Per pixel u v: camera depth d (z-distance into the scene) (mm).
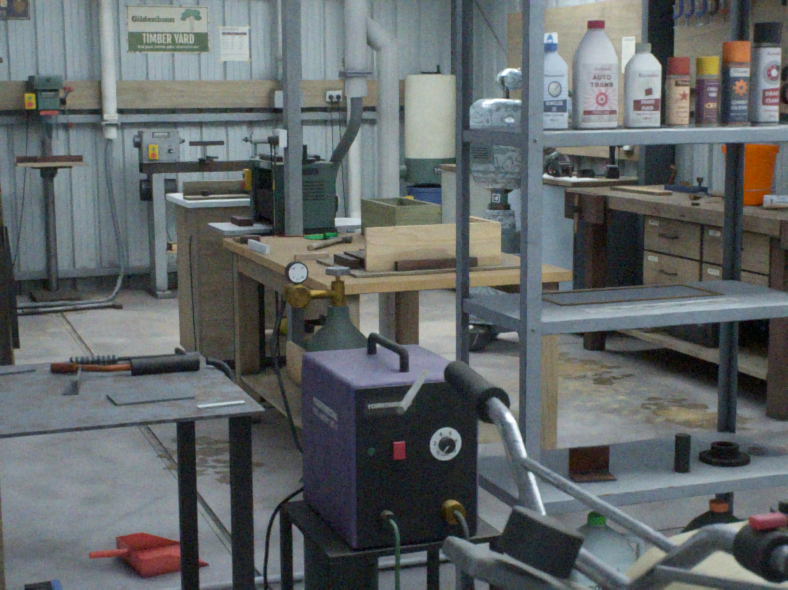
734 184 3536
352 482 2675
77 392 2606
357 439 2655
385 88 6005
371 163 10315
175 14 9617
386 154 6048
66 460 5264
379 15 10147
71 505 4694
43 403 2535
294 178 5919
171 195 7108
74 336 7910
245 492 2503
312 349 3120
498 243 4765
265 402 6212
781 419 5825
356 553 2685
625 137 2960
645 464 3313
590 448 3214
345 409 2679
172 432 5680
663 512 4575
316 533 2806
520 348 2972
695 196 6622
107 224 9661
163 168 9315
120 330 8097
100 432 5690
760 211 5987
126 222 9715
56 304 8965
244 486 2501
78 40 9413
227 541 4308
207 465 5179
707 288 3419
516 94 9441
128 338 7834
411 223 5474
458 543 1246
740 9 3468
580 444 5449
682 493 3143
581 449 3210
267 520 4514
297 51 5844
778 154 6812
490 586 2818
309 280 4567
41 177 9481
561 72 2996
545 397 4760
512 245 7352
